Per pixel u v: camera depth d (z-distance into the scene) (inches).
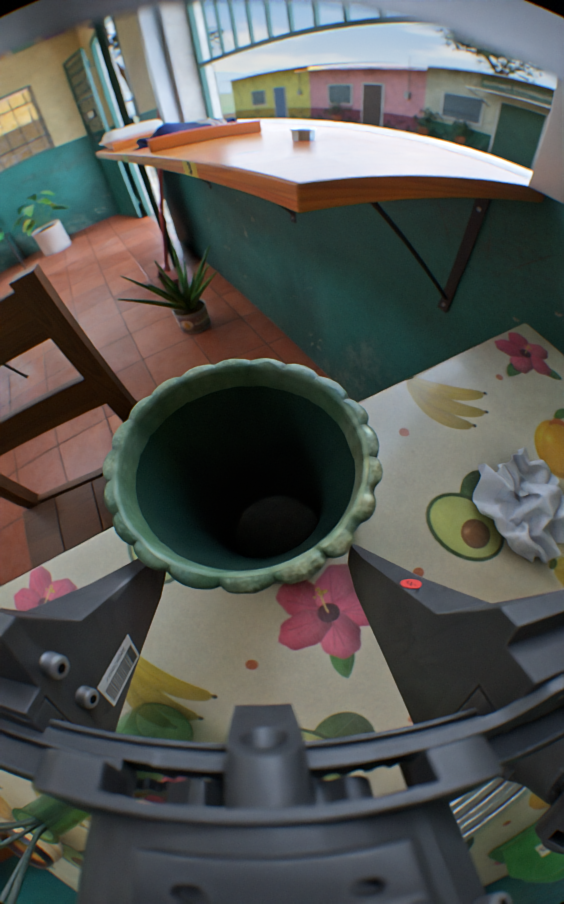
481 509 9.70
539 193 8.60
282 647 8.69
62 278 73.28
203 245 60.44
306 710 7.72
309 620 9.01
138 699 7.95
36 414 16.96
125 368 52.92
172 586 9.67
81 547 10.34
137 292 63.69
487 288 16.84
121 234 83.06
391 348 30.89
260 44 9.95
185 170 10.39
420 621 2.84
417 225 17.78
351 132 12.99
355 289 29.57
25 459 46.40
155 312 59.35
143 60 16.28
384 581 3.59
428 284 21.18
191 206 50.63
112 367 53.37
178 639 8.90
